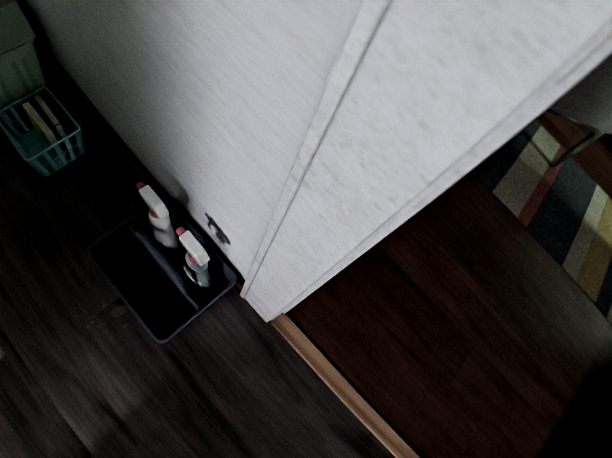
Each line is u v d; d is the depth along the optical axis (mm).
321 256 454
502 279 1211
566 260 1330
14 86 885
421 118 224
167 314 893
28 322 800
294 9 261
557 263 1314
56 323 818
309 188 374
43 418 728
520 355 1108
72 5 621
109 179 999
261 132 406
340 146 298
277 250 557
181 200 877
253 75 350
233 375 879
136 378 819
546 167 1526
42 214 910
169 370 846
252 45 323
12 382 738
